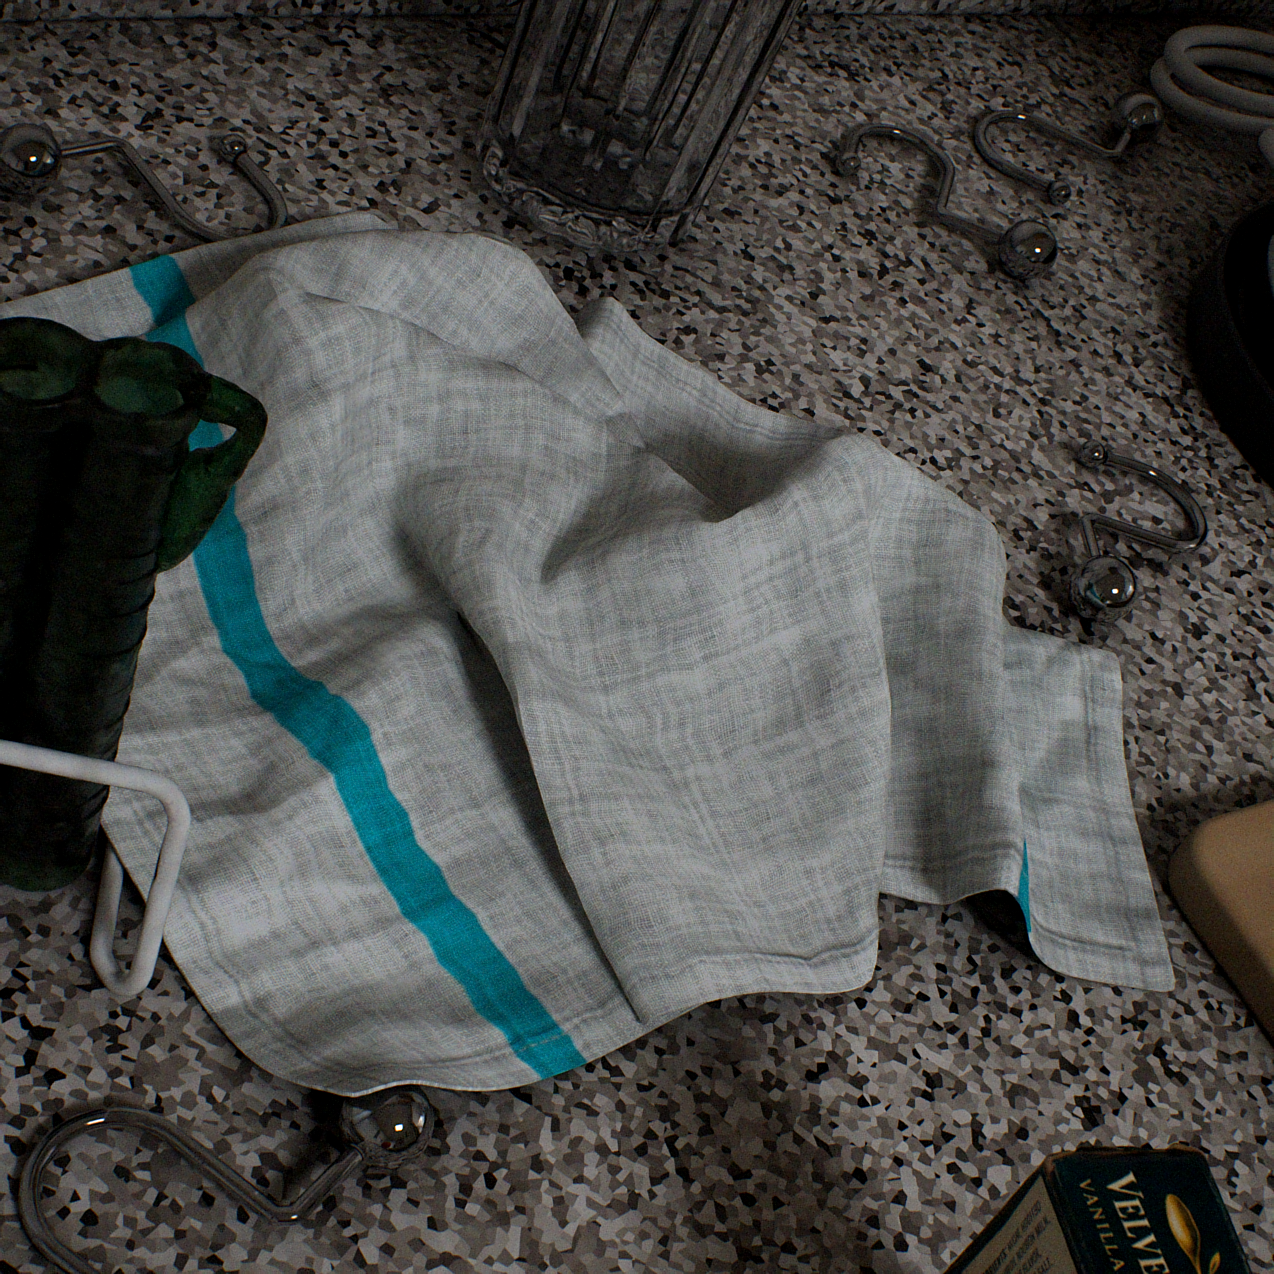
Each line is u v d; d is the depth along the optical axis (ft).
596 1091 1.654
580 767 1.766
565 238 2.274
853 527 1.849
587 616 1.858
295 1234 1.505
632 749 1.835
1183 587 2.245
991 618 1.919
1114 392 2.416
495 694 1.855
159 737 1.716
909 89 2.669
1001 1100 1.769
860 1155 1.693
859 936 1.807
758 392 2.220
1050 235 2.455
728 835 1.827
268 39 2.325
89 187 2.092
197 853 1.642
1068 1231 1.322
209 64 2.267
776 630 1.853
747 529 1.816
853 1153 1.693
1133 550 2.256
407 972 1.660
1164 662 2.164
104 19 2.252
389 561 1.909
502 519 1.867
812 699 1.853
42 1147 1.469
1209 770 2.089
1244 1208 1.779
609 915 1.714
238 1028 1.580
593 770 1.772
